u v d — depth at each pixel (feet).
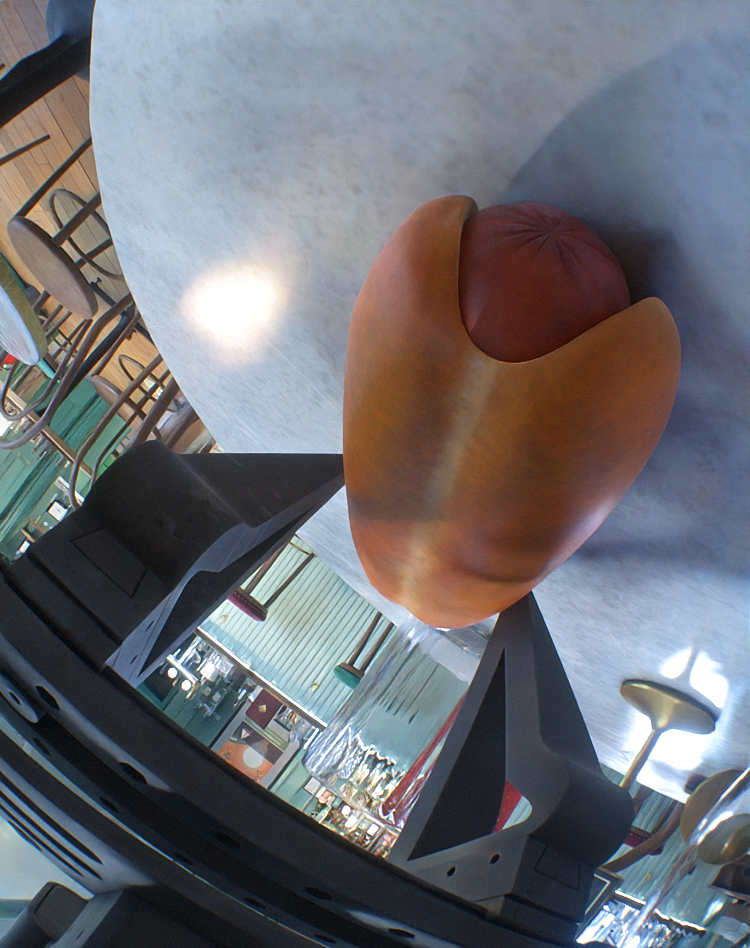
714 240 0.173
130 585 0.254
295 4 0.180
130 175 0.386
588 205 0.202
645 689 0.603
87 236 7.260
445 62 0.178
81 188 6.034
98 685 0.217
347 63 0.203
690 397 0.250
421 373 0.211
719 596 0.368
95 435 6.480
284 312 0.439
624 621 0.517
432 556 0.340
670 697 0.573
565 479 0.216
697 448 0.274
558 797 0.267
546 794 0.278
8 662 0.216
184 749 0.219
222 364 0.620
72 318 11.851
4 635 0.204
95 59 0.269
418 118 0.213
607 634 0.572
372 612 11.001
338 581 11.465
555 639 0.697
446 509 0.281
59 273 4.197
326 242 0.333
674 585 0.401
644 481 0.330
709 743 0.661
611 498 0.238
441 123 0.209
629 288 0.224
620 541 0.406
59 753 0.250
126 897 0.174
